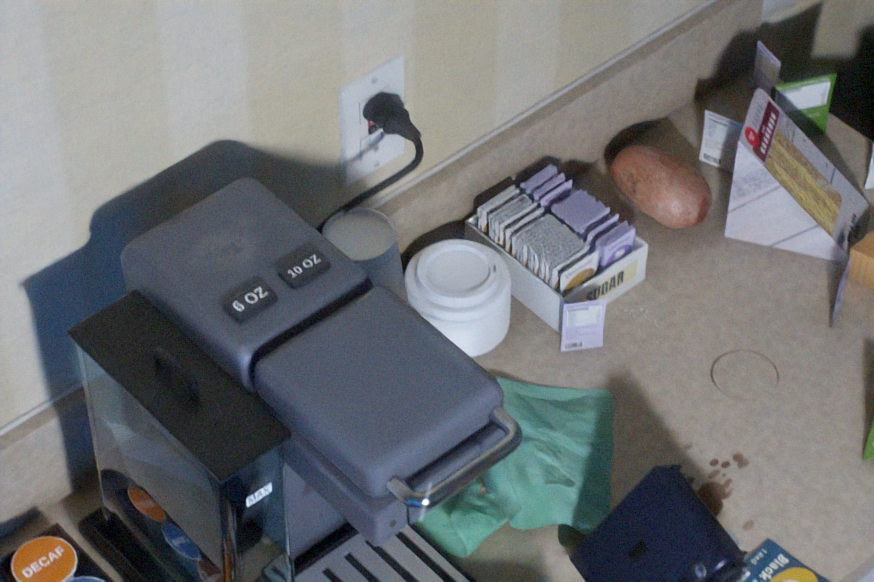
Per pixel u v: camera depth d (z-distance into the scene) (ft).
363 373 5.223
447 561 5.921
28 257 5.650
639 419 6.430
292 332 5.357
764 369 6.560
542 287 6.592
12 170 5.428
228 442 5.196
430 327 5.330
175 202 5.920
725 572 5.693
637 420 6.428
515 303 6.729
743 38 7.323
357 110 6.206
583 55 6.856
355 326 5.321
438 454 5.166
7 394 5.907
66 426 6.047
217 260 5.486
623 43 6.972
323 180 6.312
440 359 5.253
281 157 6.119
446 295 6.454
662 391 6.501
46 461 6.076
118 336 5.414
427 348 5.276
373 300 5.378
